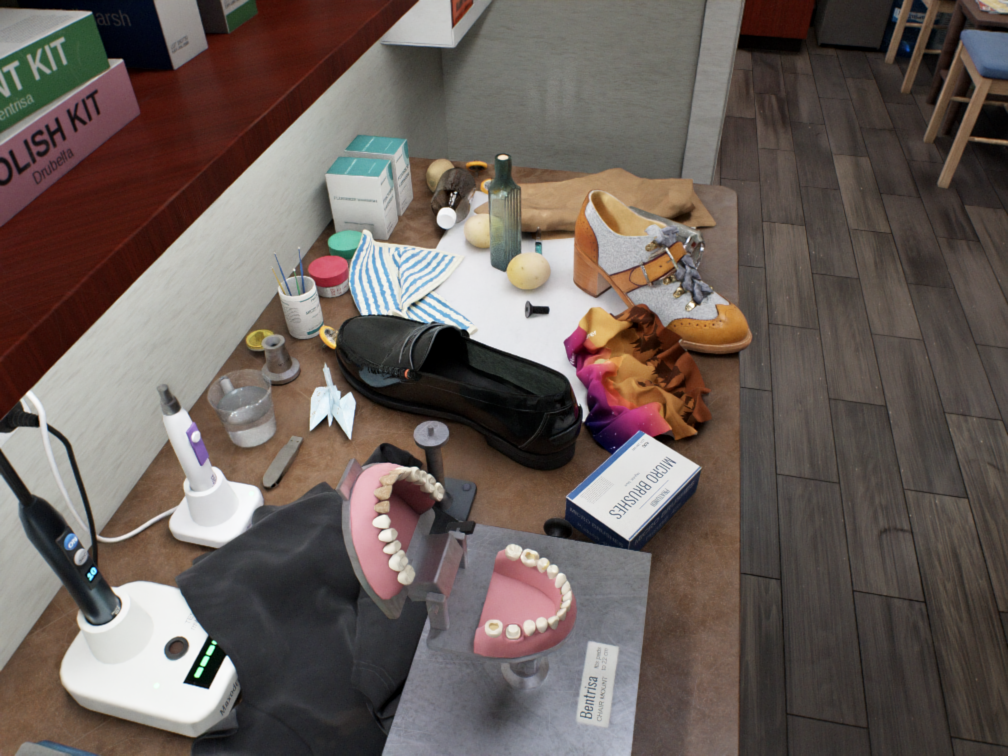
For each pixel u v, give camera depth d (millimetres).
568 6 1378
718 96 1415
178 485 728
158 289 728
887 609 1581
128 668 554
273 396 819
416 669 536
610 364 803
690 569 651
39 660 594
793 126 3340
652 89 1445
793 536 1724
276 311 932
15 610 598
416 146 1420
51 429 530
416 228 1071
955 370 2133
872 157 3114
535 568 486
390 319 829
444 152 1603
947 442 1929
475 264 996
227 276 846
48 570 630
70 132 356
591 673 532
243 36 499
